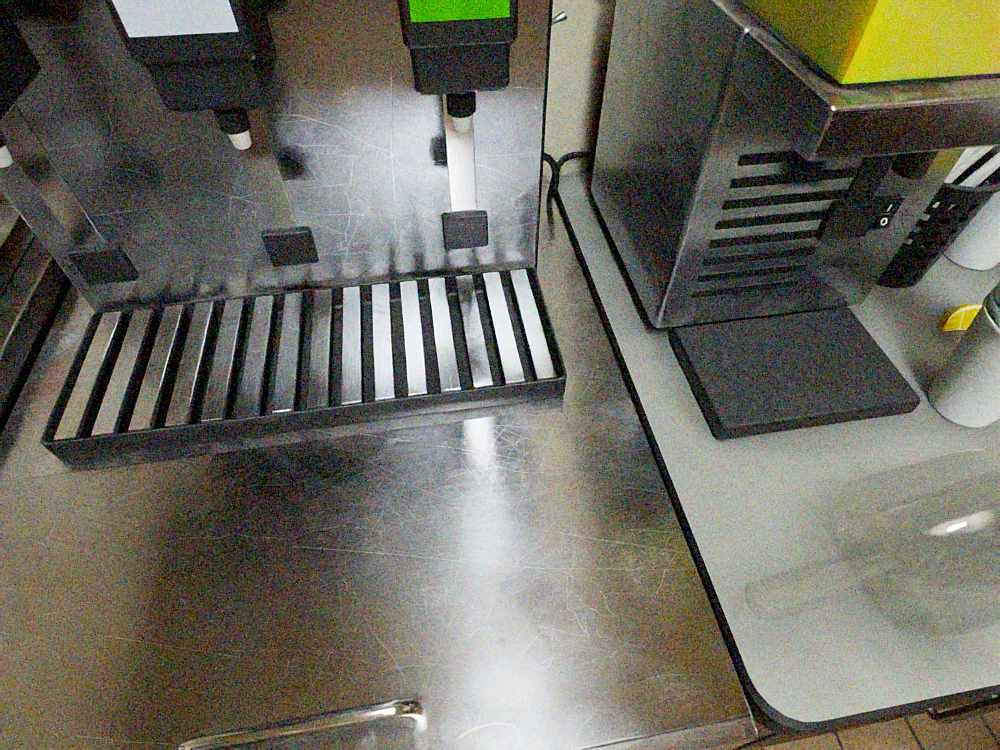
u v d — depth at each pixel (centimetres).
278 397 51.2
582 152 78.5
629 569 43.8
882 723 117.3
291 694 38.2
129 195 49.8
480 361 54.1
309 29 42.4
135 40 30.6
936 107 31.0
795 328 58.4
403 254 59.5
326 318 57.6
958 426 53.6
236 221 53.4
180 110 34.3
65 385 51.9
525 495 47.7
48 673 38.9
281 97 45.7
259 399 51.1
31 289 59.9
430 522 46.1
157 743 36.4
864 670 40.2
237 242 55.1
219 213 52.5
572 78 71.1
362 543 44.9
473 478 48.7
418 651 40.0
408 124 49.1
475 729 37.1
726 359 55.7
